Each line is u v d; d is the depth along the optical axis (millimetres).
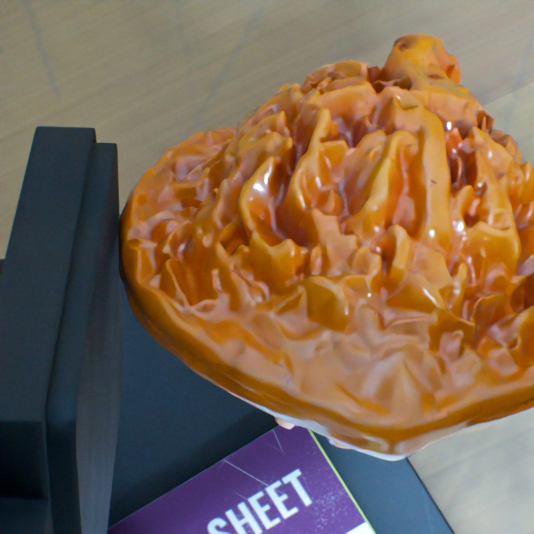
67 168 115
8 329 99
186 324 111
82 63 183
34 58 183
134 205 124
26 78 183
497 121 181
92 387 106
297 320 109
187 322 111
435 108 115
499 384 108
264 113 119
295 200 110
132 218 122
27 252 106
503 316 112
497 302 111
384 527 182
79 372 97
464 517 185
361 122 113
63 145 118
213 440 182
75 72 183
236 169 117
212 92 182
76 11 182
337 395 105
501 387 108
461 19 180
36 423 91
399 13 181
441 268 107
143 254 118
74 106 183
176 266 116
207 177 124
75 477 97
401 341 106
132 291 115
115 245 125
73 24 182
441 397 106
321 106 114
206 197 120
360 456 182
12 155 184
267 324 109
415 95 114
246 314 111
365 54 181
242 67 182
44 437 93
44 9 182
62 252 106
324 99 114
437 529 182
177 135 183
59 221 109
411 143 110
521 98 181
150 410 182
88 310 103
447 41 181
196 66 182
